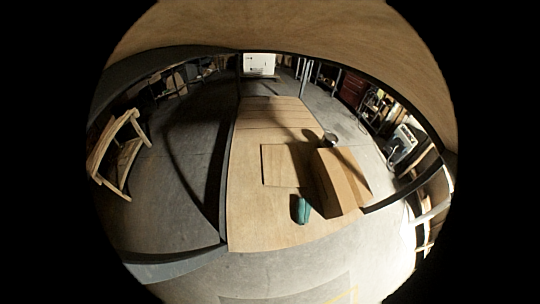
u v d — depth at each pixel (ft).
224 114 4.159
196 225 1.550
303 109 3.460
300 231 1.222
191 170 2.386
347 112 5.672
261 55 6.277
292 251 1.449
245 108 3.194
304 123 2.888
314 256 1.339
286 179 1.732
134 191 1.360
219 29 0.281
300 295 0.658
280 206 1.470
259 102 3.528
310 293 0.663
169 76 4.559
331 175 1.347
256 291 0.759
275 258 1.344
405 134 2.046
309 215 1.366
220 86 6.902
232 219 1.272
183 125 3.601
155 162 2.290
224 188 1.605
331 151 1.647
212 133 3.360
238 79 3.202
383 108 4.129
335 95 7.846
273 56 6.474
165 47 0.190
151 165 2.178
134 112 1.422
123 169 1.154
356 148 3.477
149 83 3.156
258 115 2.958
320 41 0.455
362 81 4.170
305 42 0.630
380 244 1.086
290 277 1.034
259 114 2.997
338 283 0.704
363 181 1.282
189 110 4.436
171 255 0.218
